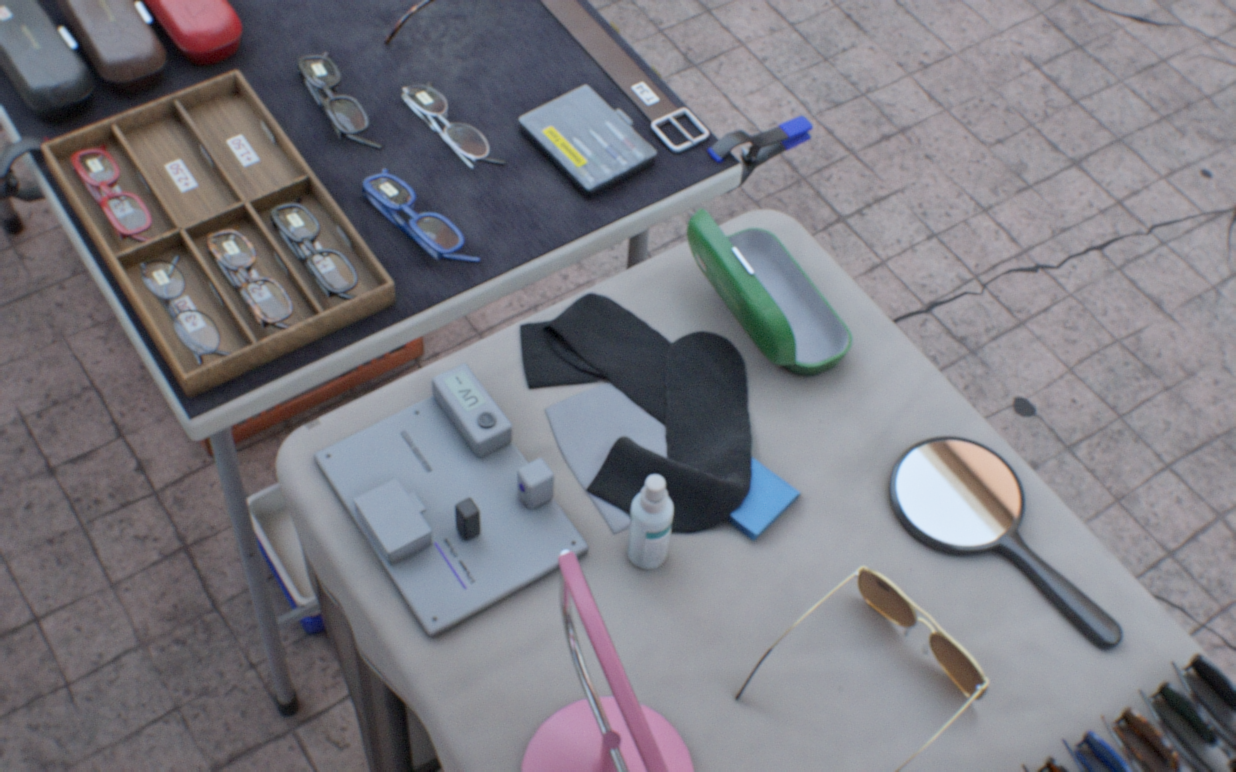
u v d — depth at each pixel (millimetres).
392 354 2349
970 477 1361
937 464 1367
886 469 1374
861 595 1293
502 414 1348
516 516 1317
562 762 1186
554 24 1700
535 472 1301
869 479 1367
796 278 1477
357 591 1283
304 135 1584
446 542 1298
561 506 1336
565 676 1243
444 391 1360
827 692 1245
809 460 1376
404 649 1251
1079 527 1348
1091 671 1267
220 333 1424
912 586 1306
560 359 1425
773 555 1317
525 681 1239
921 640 1276
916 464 1366
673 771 1188
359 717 1756
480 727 1214
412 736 1871
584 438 1378
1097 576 1320
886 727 1230
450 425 1368
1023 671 1264
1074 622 1287
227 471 1606
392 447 1352
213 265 1471
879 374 1436
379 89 1628
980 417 1414
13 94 1599
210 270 1442
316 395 2306
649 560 1290
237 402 1393
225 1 1632
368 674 1706
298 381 1418
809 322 1463
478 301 1491
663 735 1206
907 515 1333
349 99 1591
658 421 1393
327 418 1380
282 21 1683
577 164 1554
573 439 1377
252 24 1678
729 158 1592
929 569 1316
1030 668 1266
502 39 1682
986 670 1263
